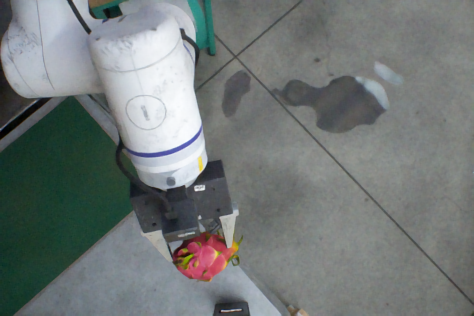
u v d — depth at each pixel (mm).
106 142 1005
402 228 1817
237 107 1908
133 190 555
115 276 955
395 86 1929
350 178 1854
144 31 408
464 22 1988
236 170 1858
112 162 997
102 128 1011
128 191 985
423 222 1822
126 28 424
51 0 524
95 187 986
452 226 1820
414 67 1947
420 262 1792
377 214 1827
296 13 1991
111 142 1005
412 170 1862
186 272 623
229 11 1991
